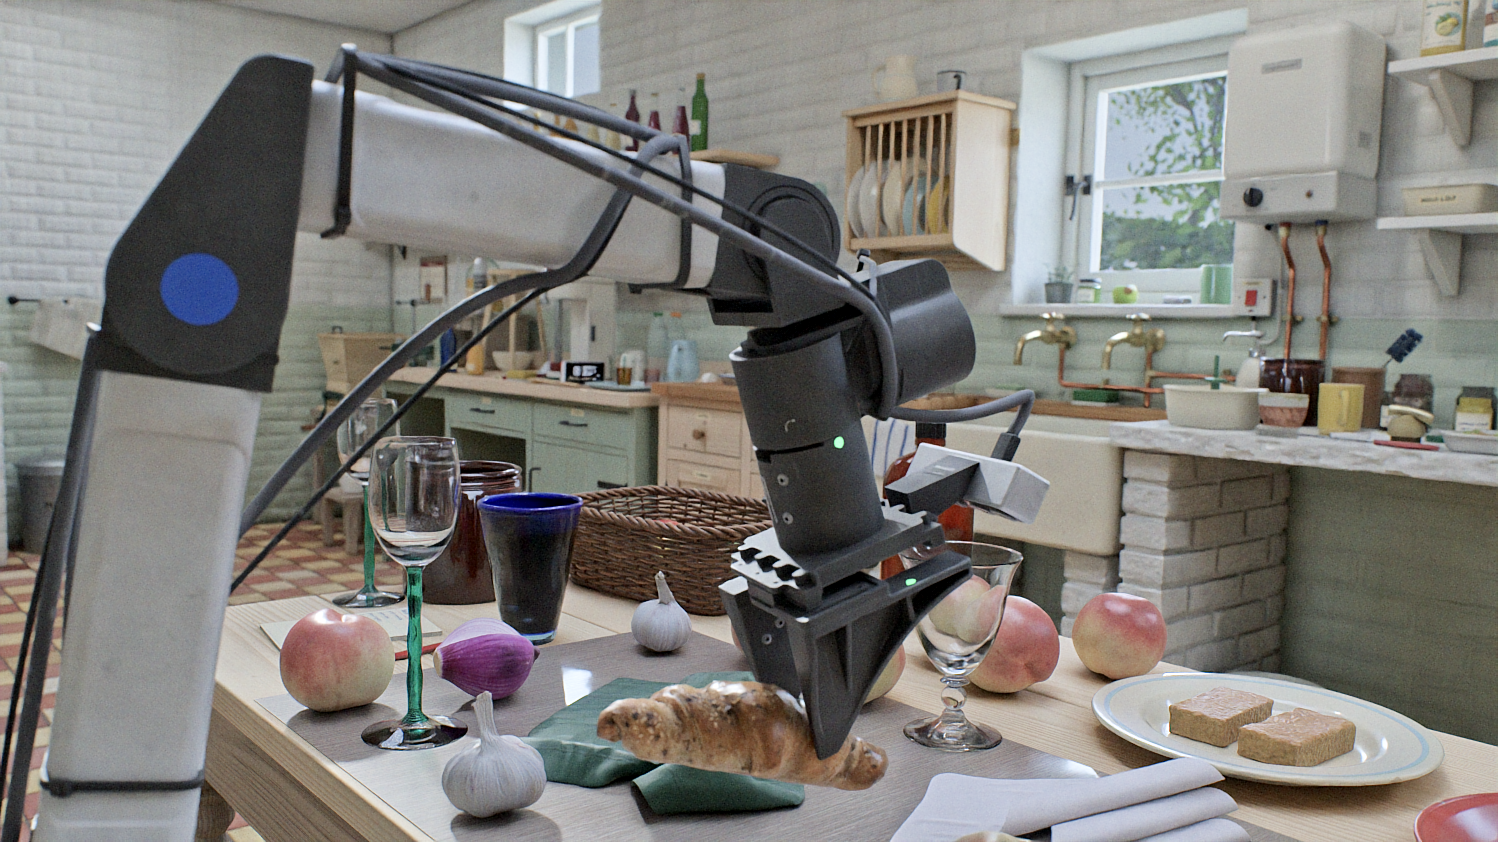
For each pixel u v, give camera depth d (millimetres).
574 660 1071
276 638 1110
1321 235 2611
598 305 4489
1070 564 2624
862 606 573
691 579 1243
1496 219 2241
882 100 3467
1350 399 2378
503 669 925
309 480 6305
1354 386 2375
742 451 3427
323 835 905
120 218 5627
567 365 4113
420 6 5810
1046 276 3438
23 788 487
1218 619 2582
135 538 457
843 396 582
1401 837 734
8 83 5293
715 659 1085
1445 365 2501
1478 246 2448
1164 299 3077
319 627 898
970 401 3322
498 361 4999
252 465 6111
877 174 3451
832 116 3865
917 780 806
